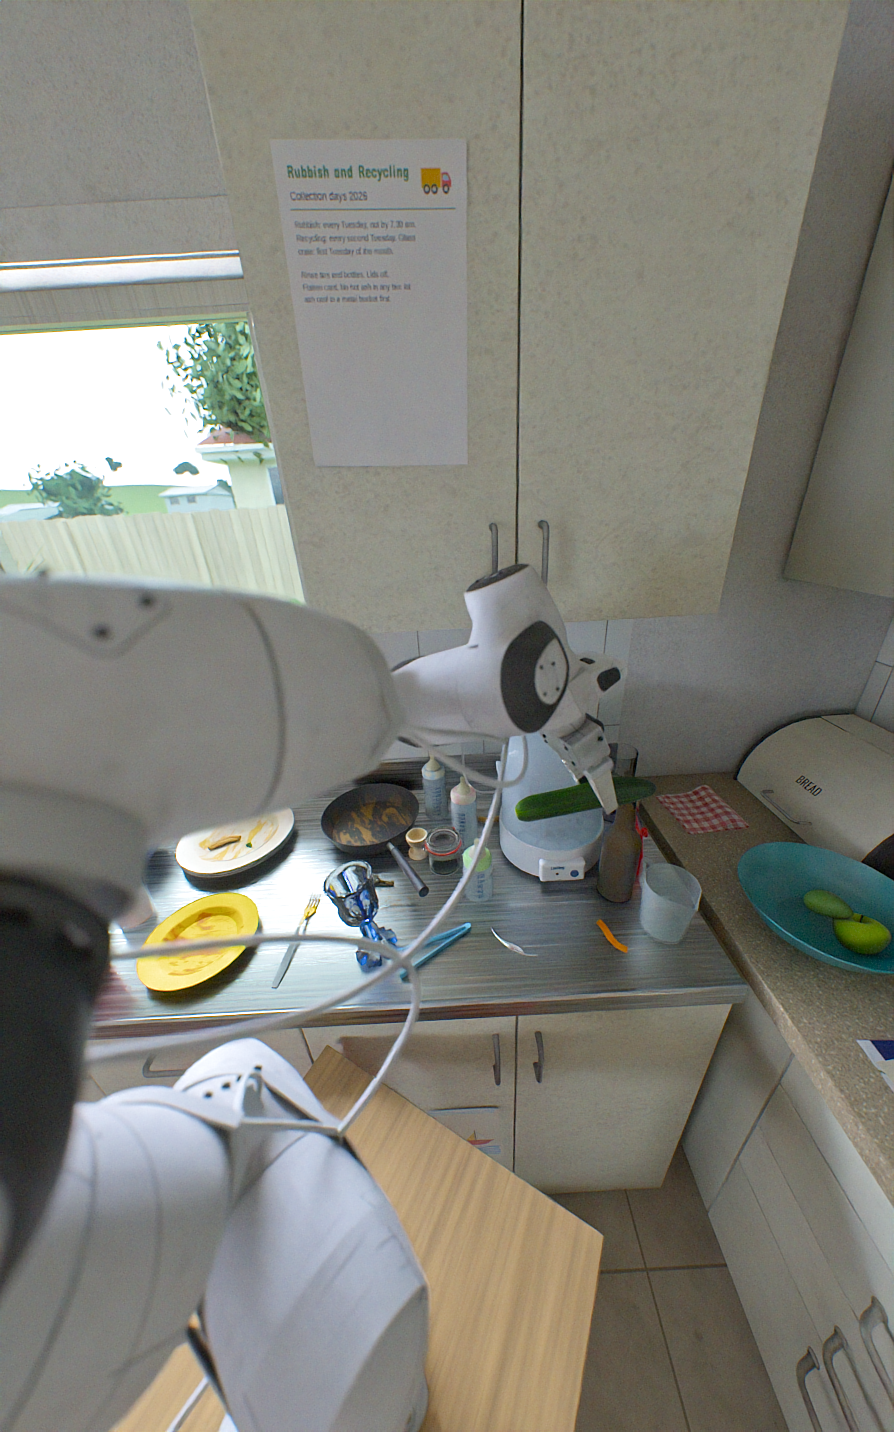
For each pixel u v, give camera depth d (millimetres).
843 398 797
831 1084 555
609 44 429
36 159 672
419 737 256
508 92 441
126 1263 174
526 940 760
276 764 173
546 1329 447
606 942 749
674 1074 798
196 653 148
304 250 488
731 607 1012
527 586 401
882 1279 541
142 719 134
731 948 751
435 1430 401
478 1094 813
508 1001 666
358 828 1052
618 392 555
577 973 702
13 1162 88
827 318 782
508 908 823
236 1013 668
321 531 619
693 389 556
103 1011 686
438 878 901
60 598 132
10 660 116
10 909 106
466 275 501
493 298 511
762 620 1027
